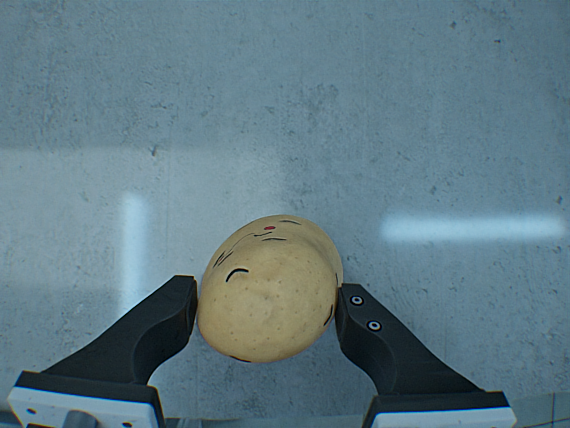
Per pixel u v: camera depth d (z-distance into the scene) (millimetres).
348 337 159
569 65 281
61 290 237
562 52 281
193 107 255
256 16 265
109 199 245
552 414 1058
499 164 267
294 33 266
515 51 278
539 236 263
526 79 276
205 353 240
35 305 235
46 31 254
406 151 262
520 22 281
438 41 273
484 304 255
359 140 261
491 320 255
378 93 265
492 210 263
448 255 257
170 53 258
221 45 261
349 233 254
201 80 257
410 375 130
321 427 1010
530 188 267
